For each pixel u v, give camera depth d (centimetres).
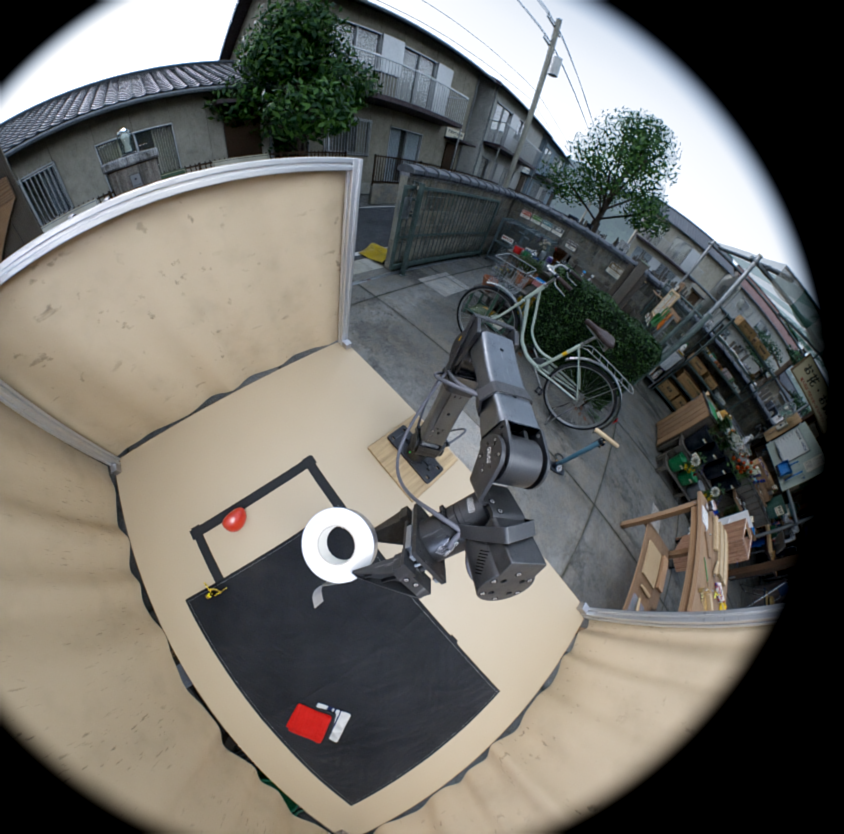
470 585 49.3
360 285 265.2
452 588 49.1
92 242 24.2
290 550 52.6
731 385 109.2
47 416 32.9
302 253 56.9
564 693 24.6
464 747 22.8
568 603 43.6
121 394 48.6
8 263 12.6
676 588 78.8
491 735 23.9
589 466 153.6
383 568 25.1
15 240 33.0
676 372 197.8
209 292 49.9
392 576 26.5
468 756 20.8
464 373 43.0
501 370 27.9
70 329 29.6
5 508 16.0
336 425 73.4
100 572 32.1
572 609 42.3
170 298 43.0
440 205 246.8
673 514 79.2
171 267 38.9
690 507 67.1
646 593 68.9
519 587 16.1
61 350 30.4
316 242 56.0
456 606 46.4
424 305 252.7
